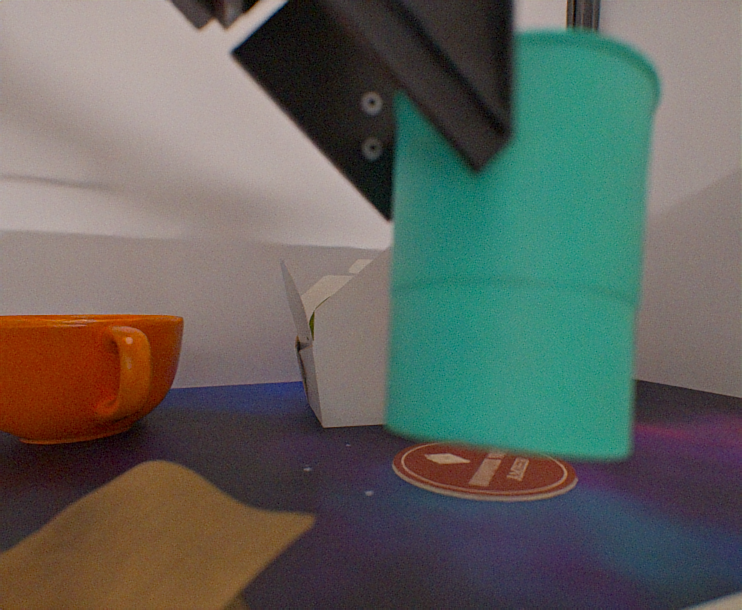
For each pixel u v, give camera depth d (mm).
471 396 120
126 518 176
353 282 368
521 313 119
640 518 231
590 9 710
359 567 185
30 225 507
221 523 171
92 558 164
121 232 533
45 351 313
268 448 329
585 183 123
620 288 126
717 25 564
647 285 632
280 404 467
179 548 161
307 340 400
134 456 315
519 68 126
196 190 557
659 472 294
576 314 120
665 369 610
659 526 224
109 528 174
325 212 608
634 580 181
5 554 183
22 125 504
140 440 350
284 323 593
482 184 125
